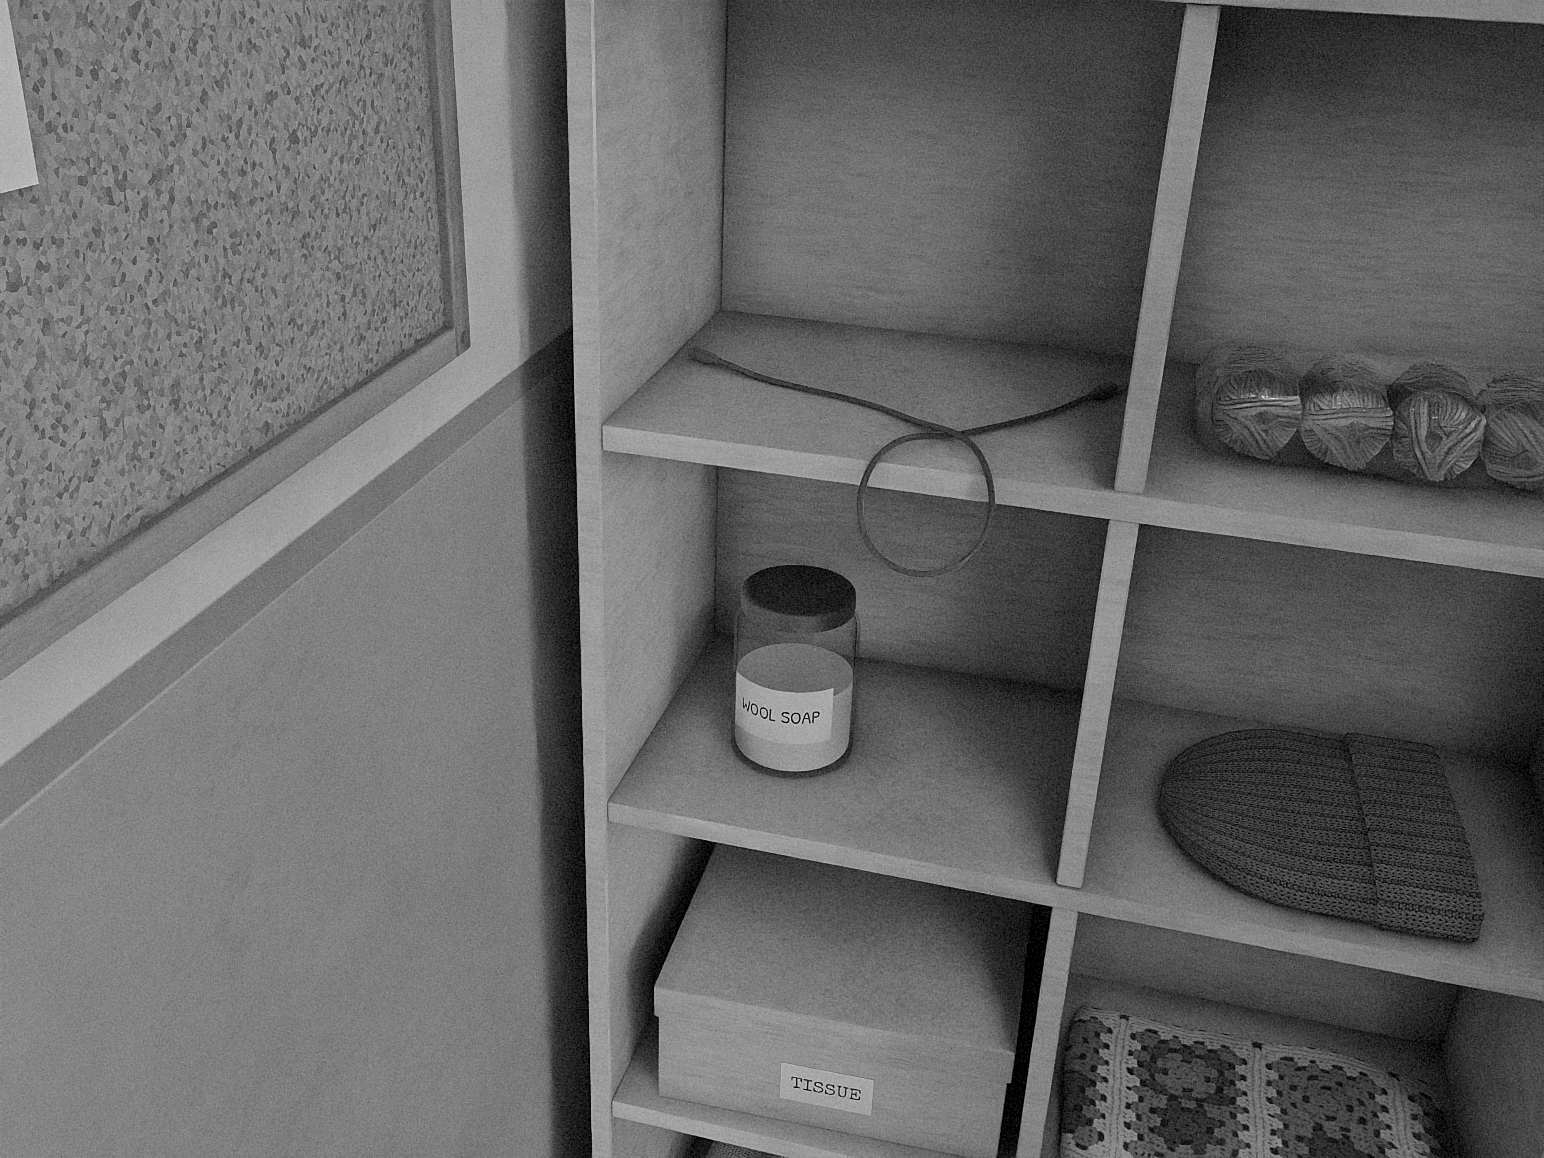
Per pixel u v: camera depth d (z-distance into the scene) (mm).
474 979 1153
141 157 630
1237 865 1061
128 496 654
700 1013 1222
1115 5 1069
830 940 1277
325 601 850
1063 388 1099
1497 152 1047
